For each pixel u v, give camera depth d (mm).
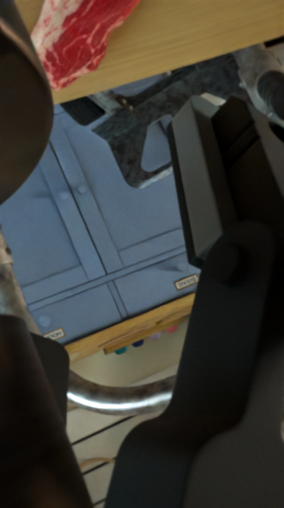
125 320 1576
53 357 139
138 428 57
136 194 1700
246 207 72
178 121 91
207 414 54
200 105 92
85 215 1649
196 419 54
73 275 1591
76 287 1582
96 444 1852
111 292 1594
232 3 310
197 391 57
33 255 1596
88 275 1597
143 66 332
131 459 54
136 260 1632
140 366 1966
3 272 670
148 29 299
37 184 1661
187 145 85
